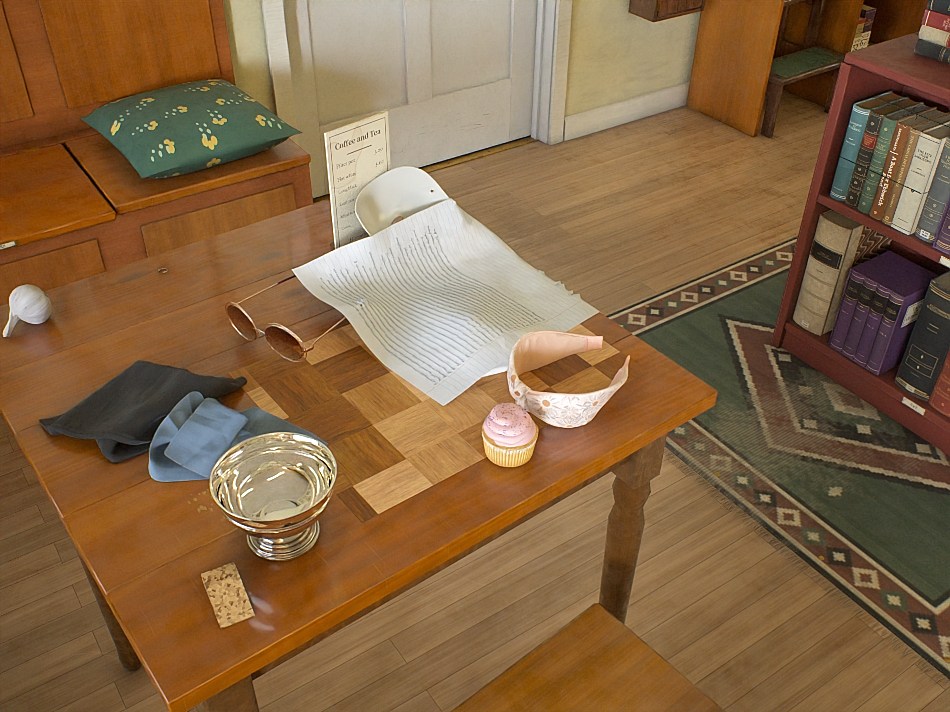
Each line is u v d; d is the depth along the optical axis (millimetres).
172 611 882
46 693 1640
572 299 1292
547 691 1135
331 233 1431
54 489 1004
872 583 1843
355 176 1286
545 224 2945
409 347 1200
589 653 1178
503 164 3269
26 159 2259
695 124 3551
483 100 3234
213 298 1290
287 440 952
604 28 3274
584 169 3246
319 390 1137
